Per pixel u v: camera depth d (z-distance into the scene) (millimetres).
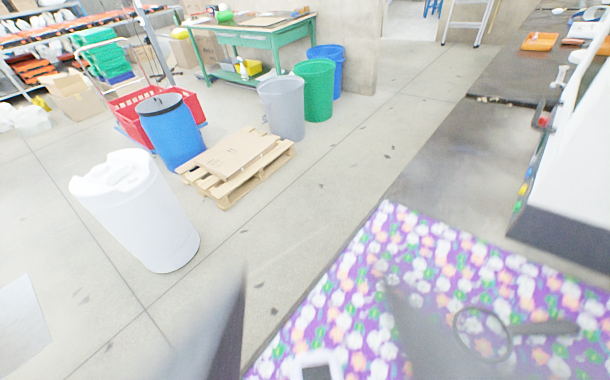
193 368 60
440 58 3509
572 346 405
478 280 495
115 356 1227
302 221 1699
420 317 63
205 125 2566
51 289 1542
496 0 3372
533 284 478
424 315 63
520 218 510
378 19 2423
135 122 2095
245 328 1251
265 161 2016
